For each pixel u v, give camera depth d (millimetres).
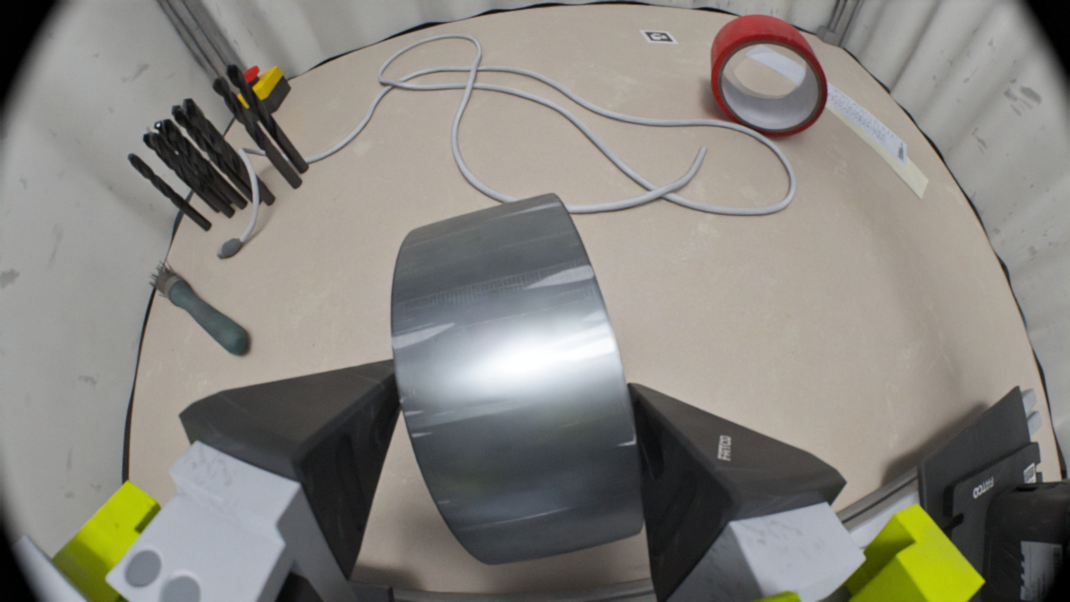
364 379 71
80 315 160
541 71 324
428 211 259
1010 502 64
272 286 250
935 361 174
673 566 51
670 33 356
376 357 218
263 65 384
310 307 238
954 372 166
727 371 197
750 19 195
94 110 141
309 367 219
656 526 63
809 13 360
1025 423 93
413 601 145
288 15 321
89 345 169
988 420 107
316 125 337
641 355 205
